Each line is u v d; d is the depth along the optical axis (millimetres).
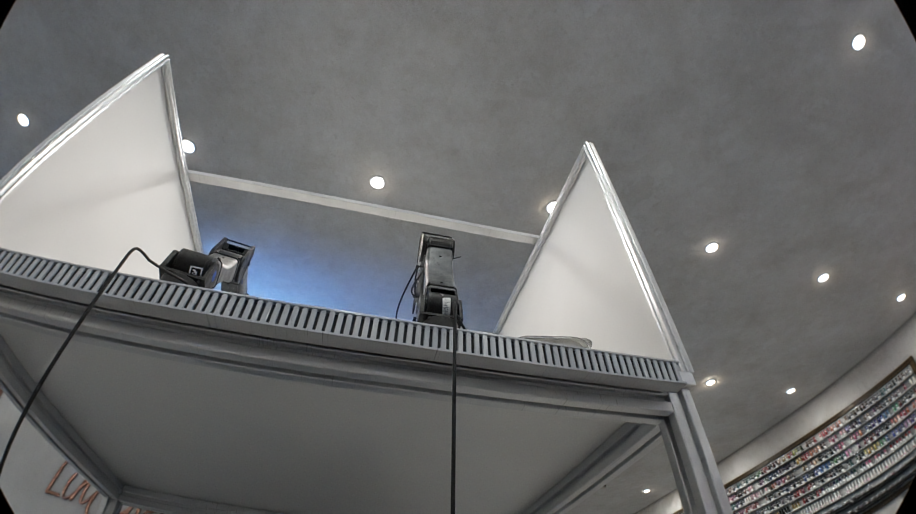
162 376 714
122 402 791
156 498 1172
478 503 1125
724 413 4046
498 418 788
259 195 2342
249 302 592
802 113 1956
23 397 725
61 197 850
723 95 1920
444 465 943
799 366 3498
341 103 1985
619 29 1744
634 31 1747
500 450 885
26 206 746
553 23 1738
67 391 777
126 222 1126
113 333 551
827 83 1842
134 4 1649
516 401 659
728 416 4093
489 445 869
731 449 4670
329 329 591
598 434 835
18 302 533
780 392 3798
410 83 1921
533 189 2301
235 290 1125
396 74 1893
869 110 1912
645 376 662
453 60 1850
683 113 1991
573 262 1300
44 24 1655
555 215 1493
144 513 1309
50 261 551
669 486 5448
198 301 575
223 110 2002
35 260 545
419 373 621
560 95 1950
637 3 1670
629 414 688
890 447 2957
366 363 612
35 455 1308
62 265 556
